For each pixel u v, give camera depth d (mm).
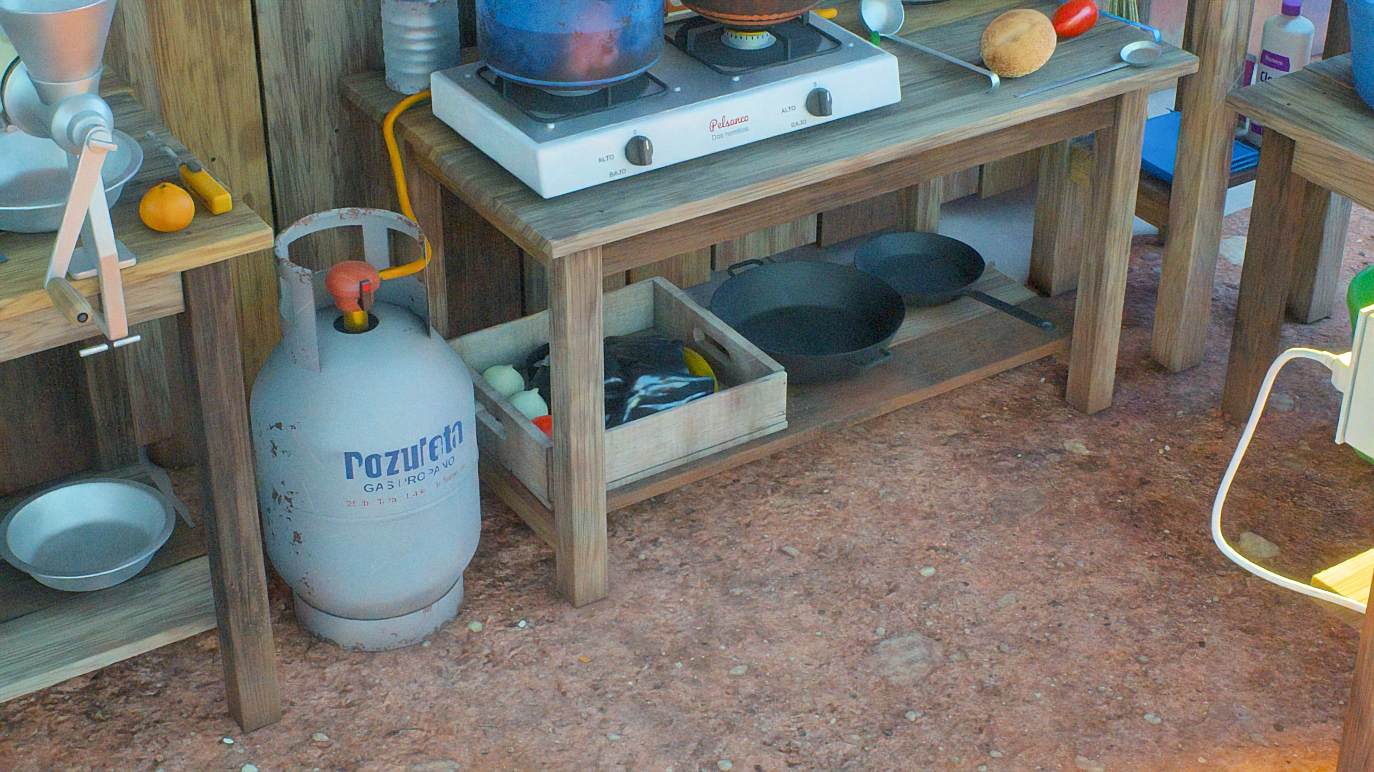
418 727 2925
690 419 3219
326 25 3251
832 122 3085
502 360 3429
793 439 3328
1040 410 3623
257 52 3221
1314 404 3641
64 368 3261
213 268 2569
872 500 3388
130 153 2575
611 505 3178
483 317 3651
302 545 2953
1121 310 3532
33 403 3258
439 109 3033
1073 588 3202
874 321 3586
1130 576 3229
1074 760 2878
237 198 2599
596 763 2864
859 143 3026
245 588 2802
